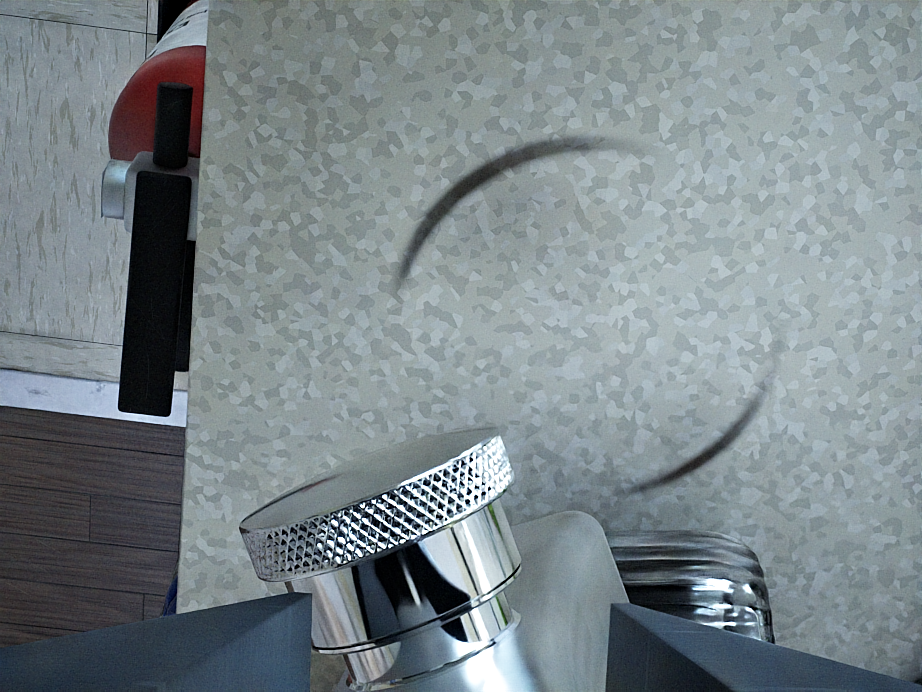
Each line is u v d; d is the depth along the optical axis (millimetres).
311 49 340
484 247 362
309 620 115
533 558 153
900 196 356
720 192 355
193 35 677
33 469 1456
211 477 391
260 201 357
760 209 357
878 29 338
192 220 592
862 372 377
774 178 354
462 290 367
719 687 84
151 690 76
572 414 382
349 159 352
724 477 390
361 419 383
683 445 386
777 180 354
